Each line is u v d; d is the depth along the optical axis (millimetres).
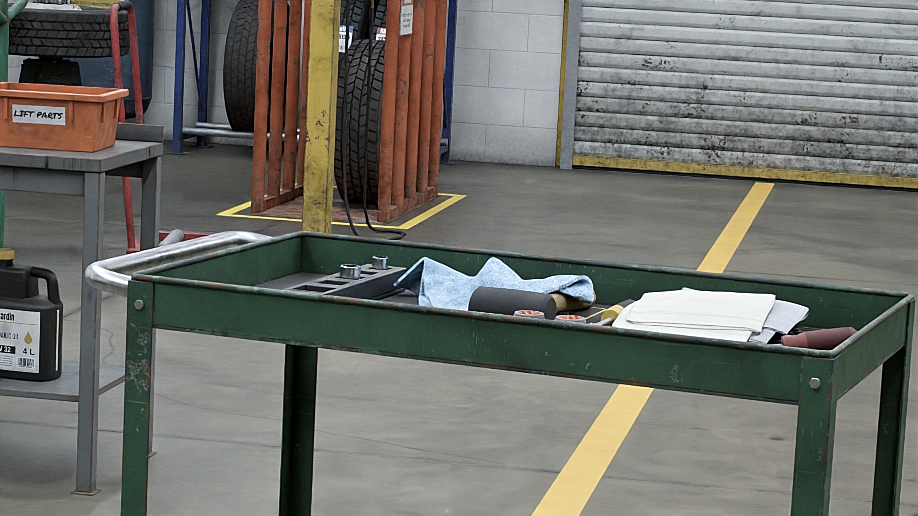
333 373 6803
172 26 13177
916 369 7329
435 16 11062
